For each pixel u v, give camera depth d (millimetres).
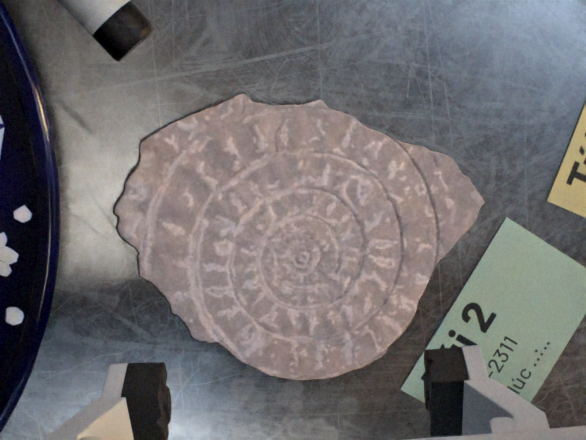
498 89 354
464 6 349
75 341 347
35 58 334
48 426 350
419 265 353
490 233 360
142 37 323
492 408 250
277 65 344
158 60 339
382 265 351
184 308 345
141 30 322
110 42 323
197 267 344
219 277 345
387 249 351
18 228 307
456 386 260
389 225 350
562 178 360
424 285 354
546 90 357
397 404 364
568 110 358
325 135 343
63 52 335
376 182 348
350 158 346
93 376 349
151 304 349
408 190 349
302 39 344
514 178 359
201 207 342
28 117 303
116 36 321
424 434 366
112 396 260
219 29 340
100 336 348
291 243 346
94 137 340
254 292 347
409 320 355
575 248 365
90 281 345
